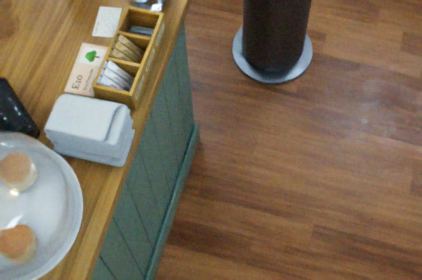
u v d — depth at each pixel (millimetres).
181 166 2214
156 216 2014
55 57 1465
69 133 1254
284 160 2348
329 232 2228
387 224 2236
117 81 1372
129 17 1458
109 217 1315
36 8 1528
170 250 2210
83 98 1291
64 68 1452
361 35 2579
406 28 2592
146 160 1703
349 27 2596
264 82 2472
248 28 2302
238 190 2301
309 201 2279
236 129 2405
